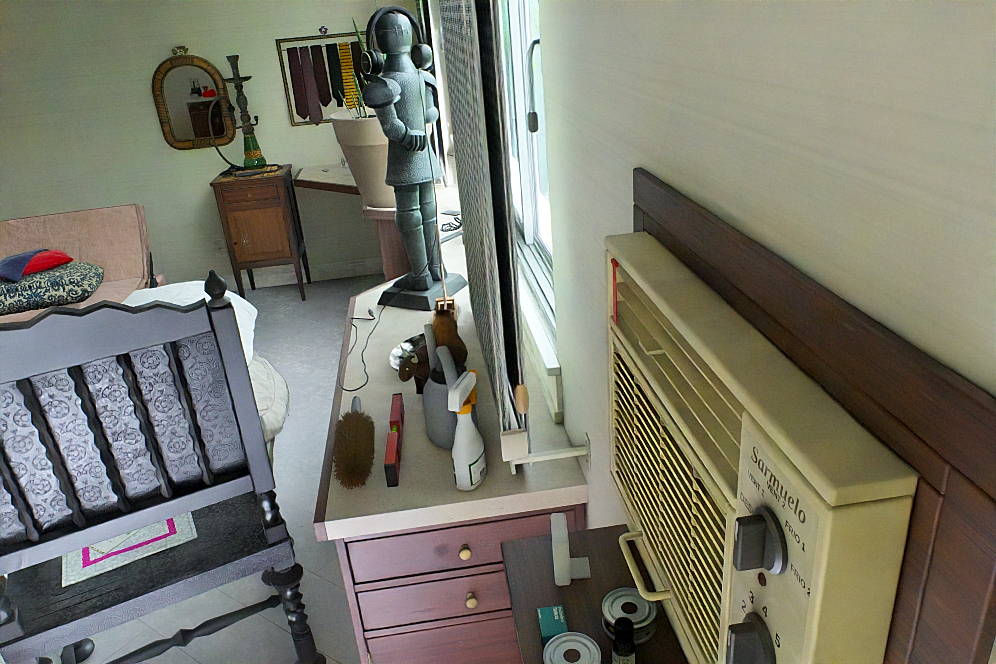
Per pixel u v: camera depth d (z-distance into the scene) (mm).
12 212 4577
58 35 4223
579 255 1252
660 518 733
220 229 4779
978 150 334
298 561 2427
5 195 4532
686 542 648
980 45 325
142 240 4262
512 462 1368
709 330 565
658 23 728
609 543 1103
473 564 1496
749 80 550
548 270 2099
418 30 2152
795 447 419
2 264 3746
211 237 4792
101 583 1713
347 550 1459
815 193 478
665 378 684
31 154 4457
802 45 471
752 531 452
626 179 911
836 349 454
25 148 4440
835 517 388
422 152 2213
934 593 386
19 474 1480
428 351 1742
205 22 4292
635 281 702
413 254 2316
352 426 1565
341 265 4967
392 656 1569
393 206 3553
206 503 1677
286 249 4512
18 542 1530
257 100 4497
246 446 1655
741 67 560
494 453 1562
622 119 895
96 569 1754
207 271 4878
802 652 439
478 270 1720
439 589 1511
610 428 893
